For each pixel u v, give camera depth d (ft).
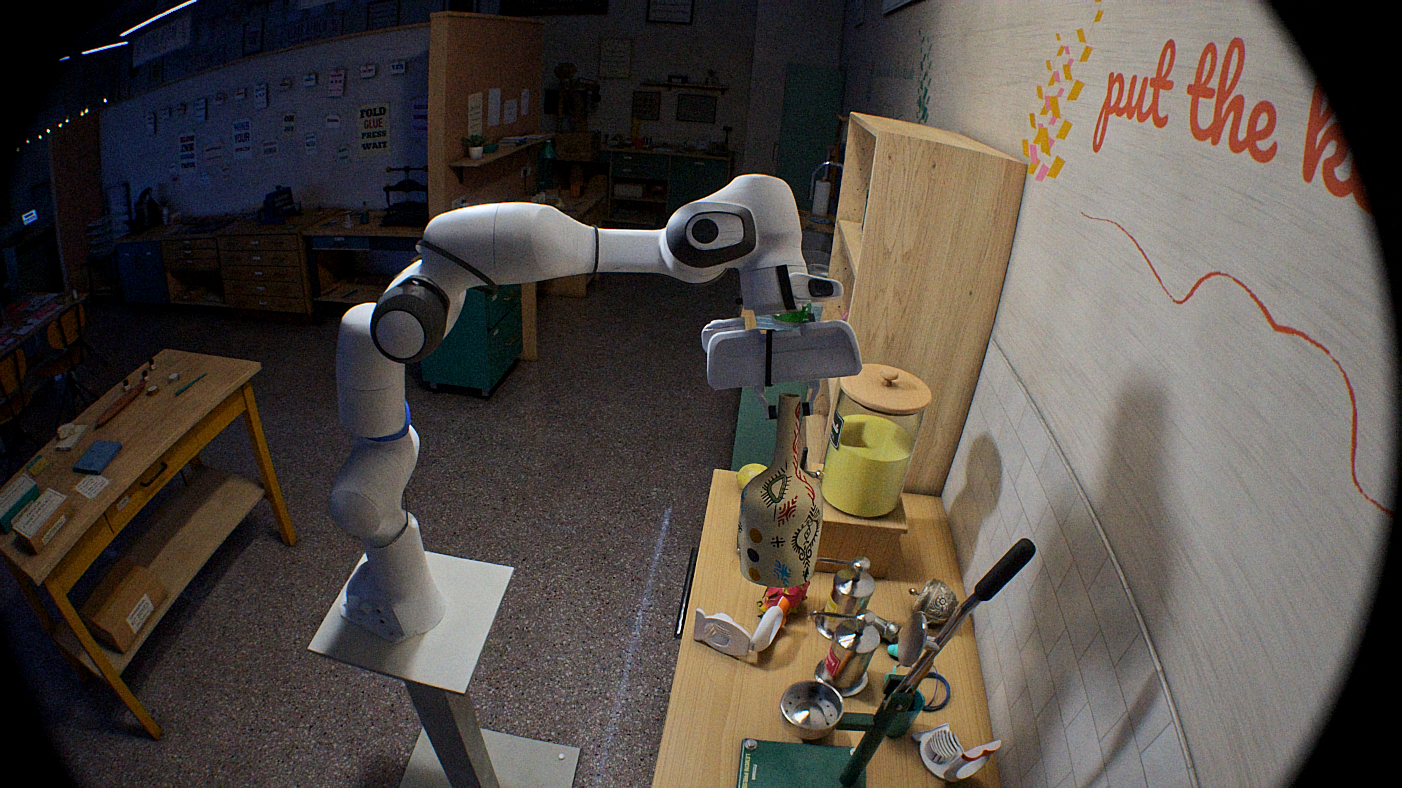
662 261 3.031
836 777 3.017
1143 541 2.256
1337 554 1.039
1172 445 2.141
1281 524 1.358
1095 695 2.288
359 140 13.719
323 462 9.846
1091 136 2.933
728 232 2.623
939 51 6.340
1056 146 3.437
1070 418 3.179
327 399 11.550
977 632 3.925
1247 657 1.369
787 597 4.003
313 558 7.955
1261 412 1.549
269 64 12.736
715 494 5.195
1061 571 2.950
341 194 14.505
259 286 13.951
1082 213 3.113
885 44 9.985
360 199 14.527
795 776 3.027
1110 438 2.702
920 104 7.340
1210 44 1.613
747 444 7.747
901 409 3.797
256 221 13.930
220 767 4.840
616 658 7.231
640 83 21.182
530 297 12.733
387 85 12.960
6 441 8.588
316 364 12.734
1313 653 1.034
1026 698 2.965
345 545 8.281
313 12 15.054
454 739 4.469
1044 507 3.309
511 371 12.991
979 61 4.925
